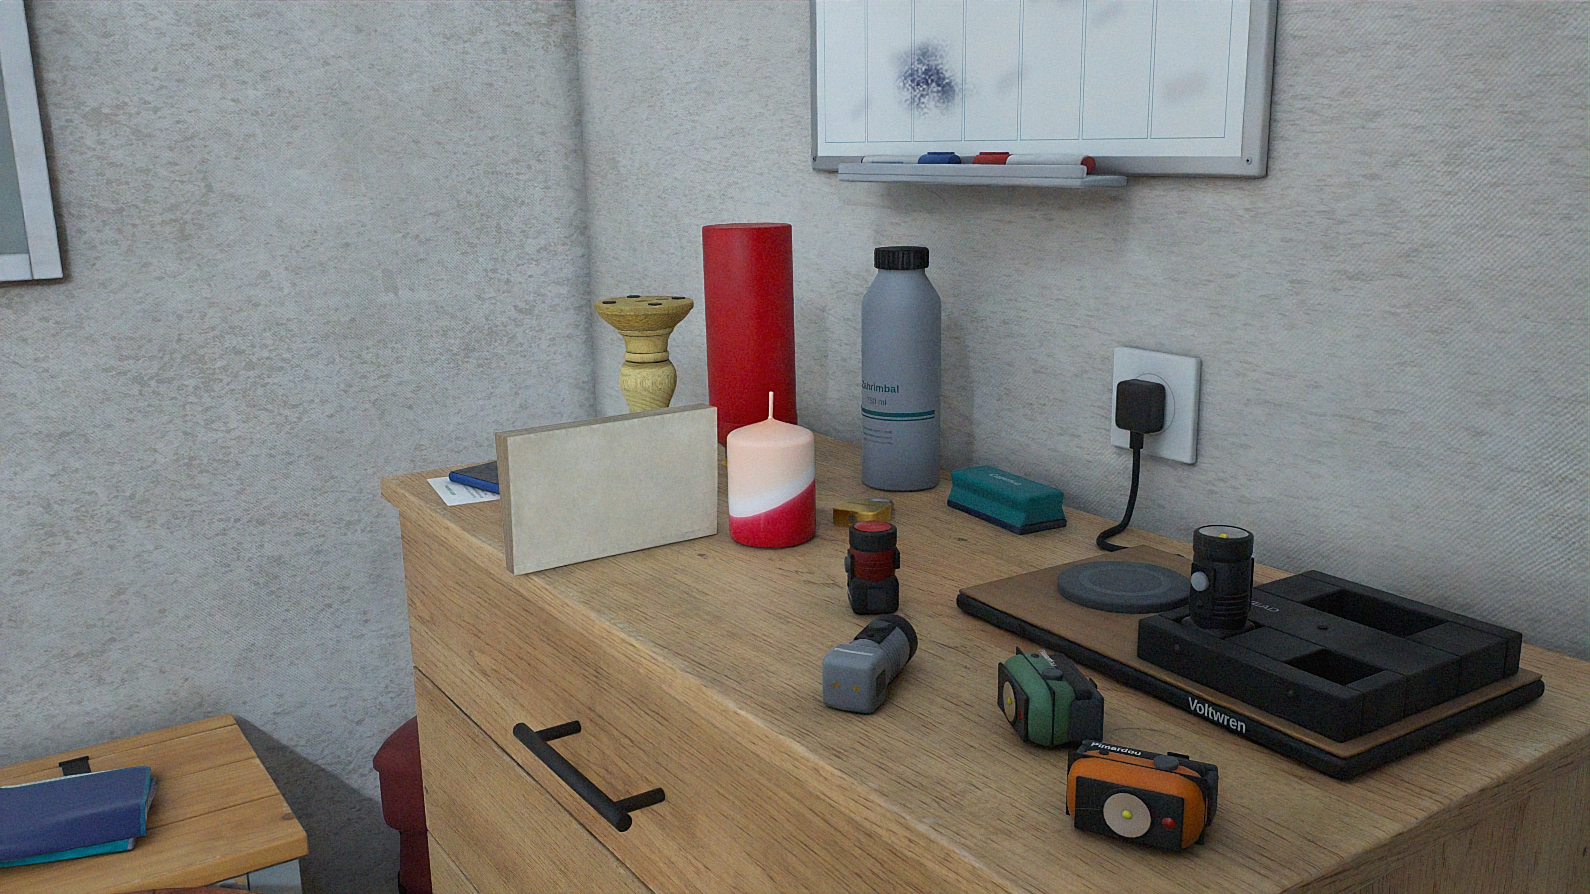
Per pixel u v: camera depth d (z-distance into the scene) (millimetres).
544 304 1867
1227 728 698
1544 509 817
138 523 1616
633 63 1700
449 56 1727
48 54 1474
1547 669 774
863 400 1190
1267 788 639
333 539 1757
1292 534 972
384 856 1882
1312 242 924
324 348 1705
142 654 1646
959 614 878
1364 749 645
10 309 1498
